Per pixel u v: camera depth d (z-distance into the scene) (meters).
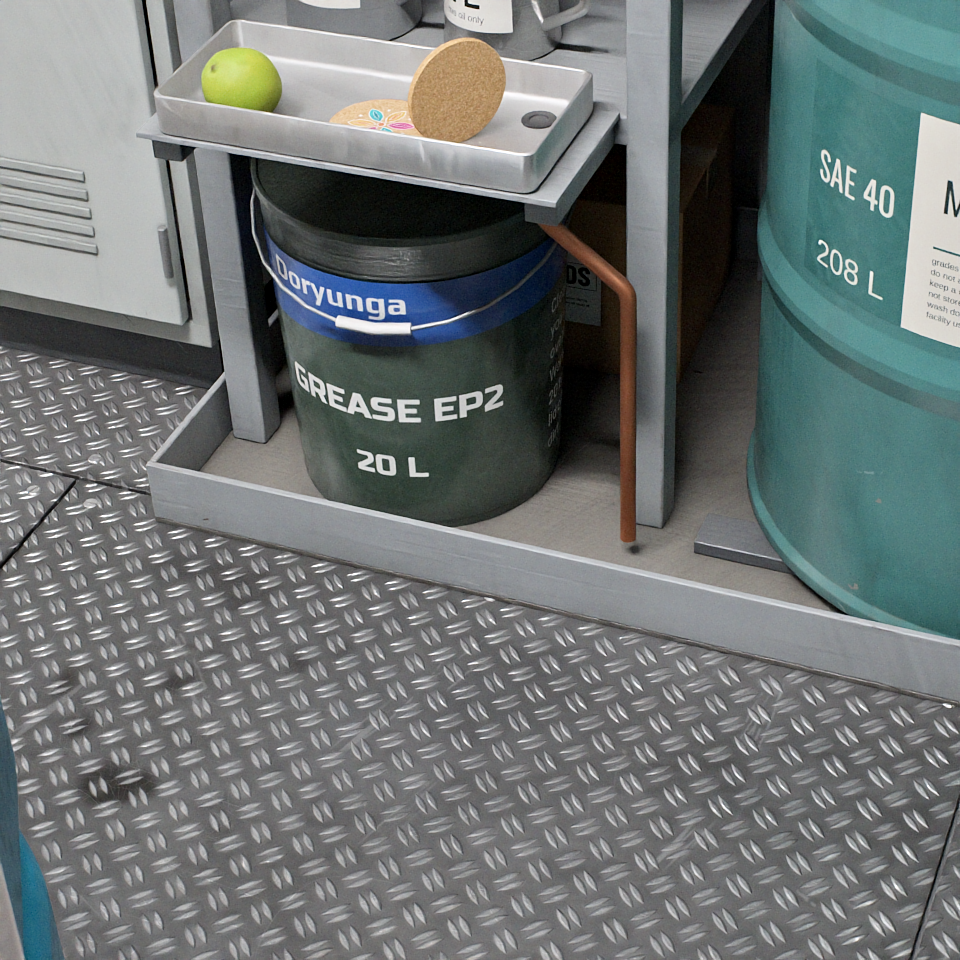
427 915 1.806
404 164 1.828
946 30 1.650
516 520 2.207
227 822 1.899
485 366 2.081
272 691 2.030
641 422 2.112
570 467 2.274
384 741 1.971
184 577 2.167
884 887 1.810
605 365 2.402
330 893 1.829
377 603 2.123
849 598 2.040
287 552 2.191
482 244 1.990
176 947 1.789
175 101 1.881
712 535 2.151
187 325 2.321
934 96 1.687
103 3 2.084
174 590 2.151
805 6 1.767
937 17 1.649
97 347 2.451
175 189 2.214
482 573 2.104
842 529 2.008
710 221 2.384
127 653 2.080
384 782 1.930
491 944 1.779
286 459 2.305
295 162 1.871
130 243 2.257
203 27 2.029
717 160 2.370
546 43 2.004
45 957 1.348
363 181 2.052
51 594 2.154
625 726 1.974
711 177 2.345
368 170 1.847
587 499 2.230
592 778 1.923
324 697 2.020
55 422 2.386
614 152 2.355
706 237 2.378
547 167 1.817
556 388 2.198
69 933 1.806
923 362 1.829
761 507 2.153
